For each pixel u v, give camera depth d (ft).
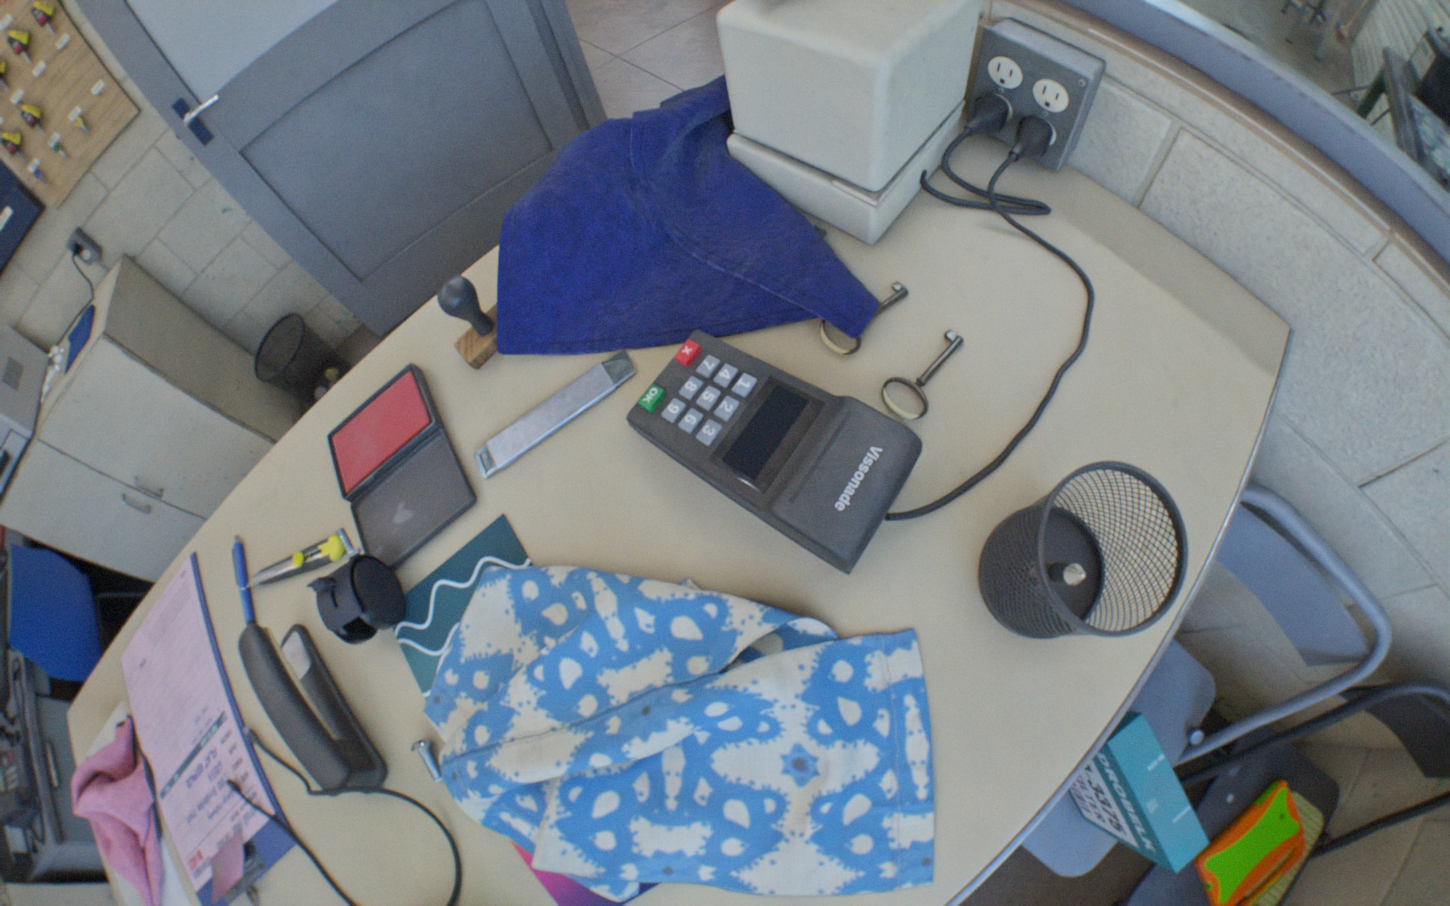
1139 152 1.265
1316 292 0.987
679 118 1.371
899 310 1.254
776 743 0.784
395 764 0.773
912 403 1.128
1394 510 0.945
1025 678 0.803
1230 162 1.040
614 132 1.325
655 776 0.764
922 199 1.435
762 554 0.996
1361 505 1.075
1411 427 0.824
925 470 1.047
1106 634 0.570
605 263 1.334
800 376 1.191
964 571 0.930
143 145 2.506
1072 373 1.115
